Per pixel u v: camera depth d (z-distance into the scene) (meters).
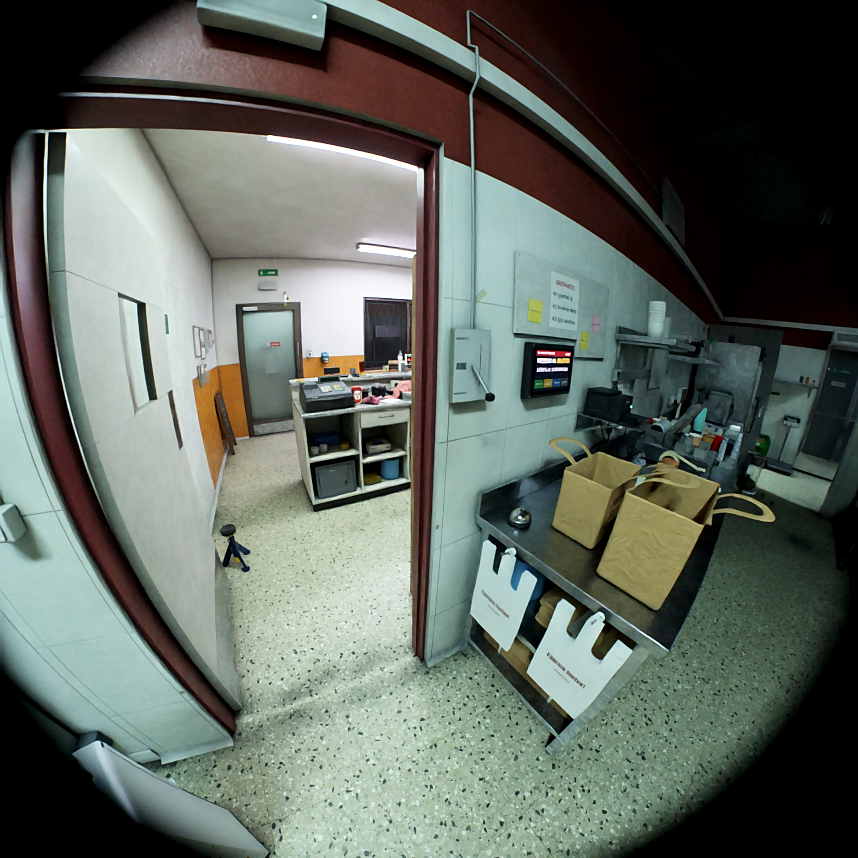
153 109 0.298
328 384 2.435
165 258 1.497
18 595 0.316
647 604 0.519
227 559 1.691
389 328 4.924
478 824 0.504
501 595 0.842
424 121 0.535
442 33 0.457
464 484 0.915
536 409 1.009
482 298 0.761
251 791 0.550
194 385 2.312
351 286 4.406
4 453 0.286
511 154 0.682
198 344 2.530
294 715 0.861
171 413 1.125
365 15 0.339
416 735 0.823
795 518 1.708
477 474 0.934
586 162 0.837
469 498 0.947
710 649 0.930
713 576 1.385
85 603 0.408
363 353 4.835
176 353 1.806
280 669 1.062
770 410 2.979
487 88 0.554
